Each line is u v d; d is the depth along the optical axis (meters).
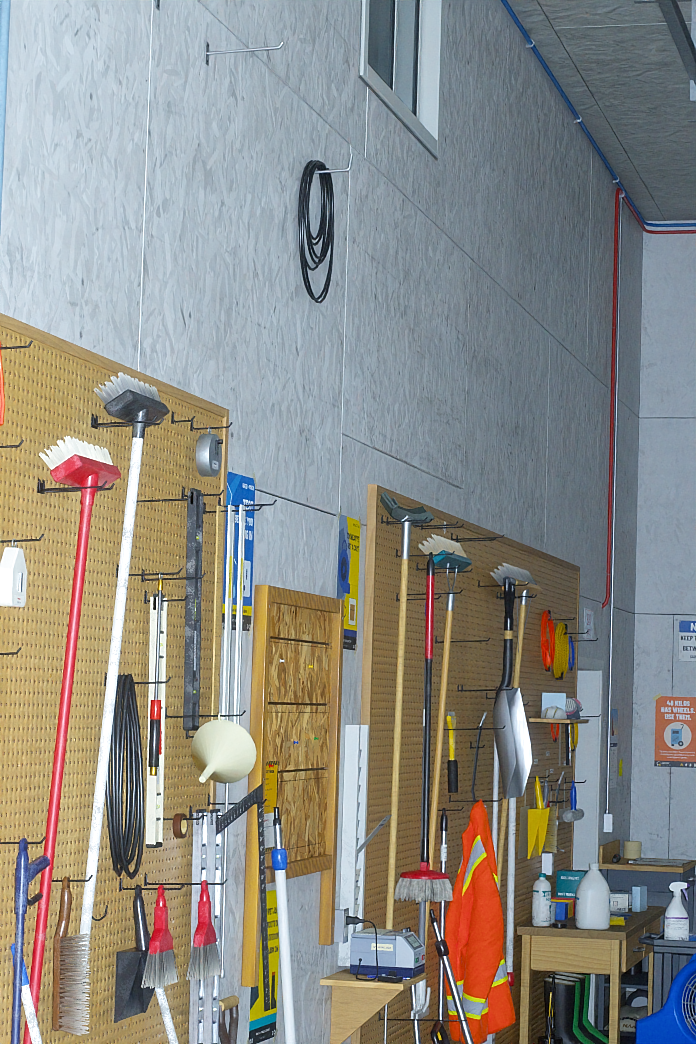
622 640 14.052
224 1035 6.356
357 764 7.676
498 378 10.181
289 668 6.992
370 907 7.949
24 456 4.963
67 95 5.249
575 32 10.656
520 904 10.698
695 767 14.387
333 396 7.506
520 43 10.602
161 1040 5.865
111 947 5.509
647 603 14.543
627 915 11.228
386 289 8.179
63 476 4.910
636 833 14.448
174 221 5.972
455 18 9.237
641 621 14.544
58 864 5.178
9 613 4.894
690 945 10.065
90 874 5.264
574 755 12.129
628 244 14.106
